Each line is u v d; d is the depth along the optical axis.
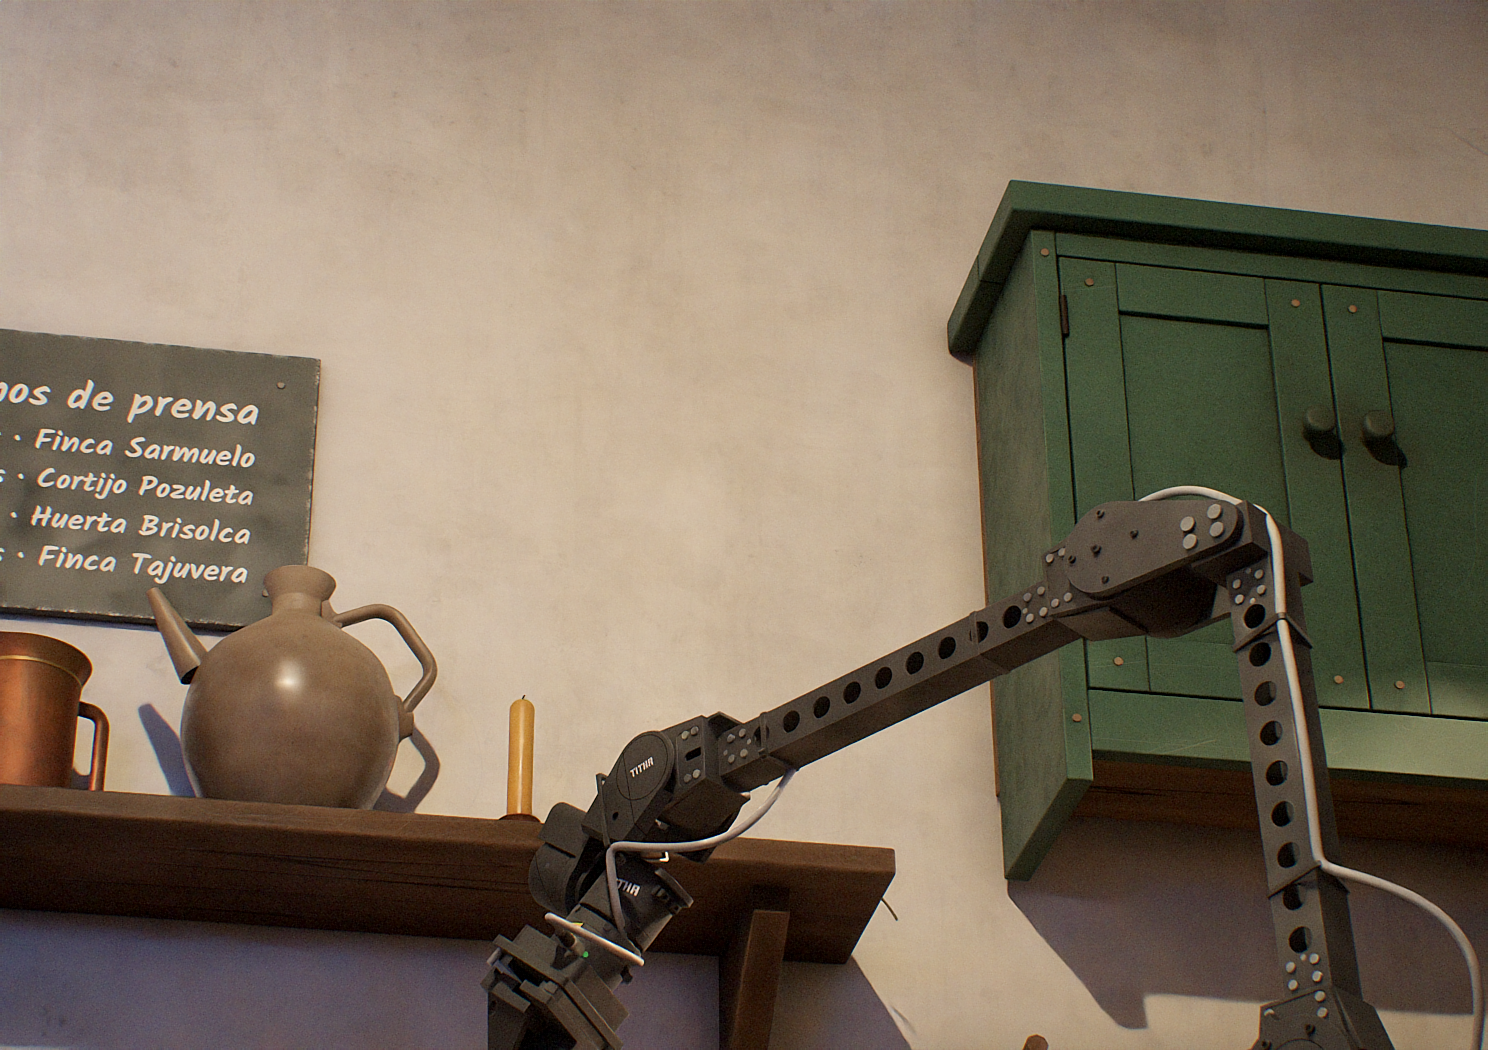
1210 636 2.975
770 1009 2.856
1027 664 3.031
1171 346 3.132
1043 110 3.540
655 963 2.958
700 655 3.125
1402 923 3.118
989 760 3.125
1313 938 1.906
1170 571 2.090
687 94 3.463
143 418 3.128
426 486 3.163
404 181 3.339
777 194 3.418
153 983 2.862
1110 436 3.058
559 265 3.321
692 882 2.829
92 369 3.145
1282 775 2.004
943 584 3.214
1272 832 1.955
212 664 2.847
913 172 3.465
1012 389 3.177
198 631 3.041
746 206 3.403
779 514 3.220
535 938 2.287
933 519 3.250
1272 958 3.073
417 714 3.039
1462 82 3.673
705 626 3.141
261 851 2.770
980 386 3.306
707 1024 2.937
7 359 3.134
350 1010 2.883
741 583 3.173
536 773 3.031
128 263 3.230
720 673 3.119
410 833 2.755
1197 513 2.055
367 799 2.844
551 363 3.260
